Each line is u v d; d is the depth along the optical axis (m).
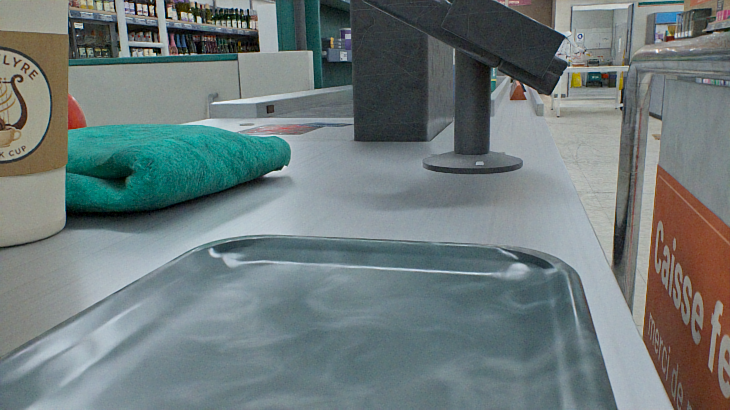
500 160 0.512
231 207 0.401
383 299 0.224
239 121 1.078
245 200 0.421
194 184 0.402
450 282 0.240
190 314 0.216
